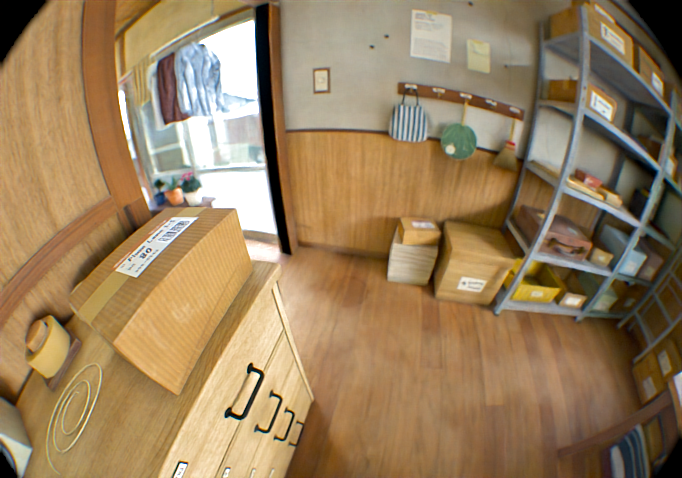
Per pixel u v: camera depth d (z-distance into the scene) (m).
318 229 1.649
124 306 0.151
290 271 1.565
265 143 1.204
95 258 0.340
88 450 0.086
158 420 0.161
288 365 0.527
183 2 0.633
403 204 1.365
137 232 0.263
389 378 0.956
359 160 1.263
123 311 0.146
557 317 1.094
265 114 1.087
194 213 0.295
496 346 1.022
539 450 0.496
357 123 1.128
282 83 1.049
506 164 0.977
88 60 0.142
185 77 0.790
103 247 0.362
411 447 0.683
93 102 0.217
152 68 0.737
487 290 1.192
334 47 0.865
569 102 0.457
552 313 1.057
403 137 1.059
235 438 0.289
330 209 1.522
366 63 0.895
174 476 0.136
